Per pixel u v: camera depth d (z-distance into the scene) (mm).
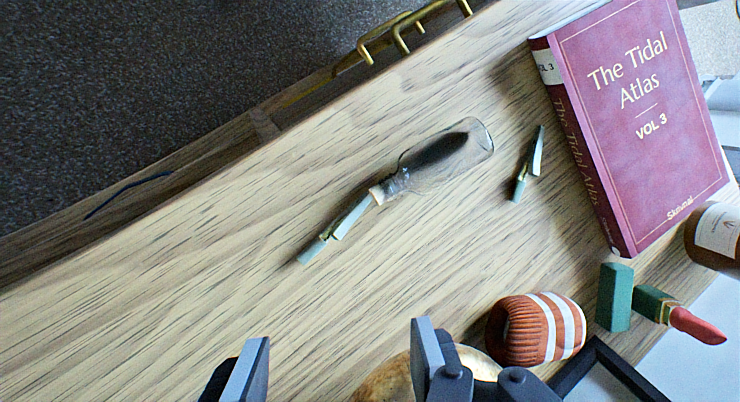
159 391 337
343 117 373
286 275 363
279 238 359
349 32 1131
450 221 419
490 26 424
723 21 1682
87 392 323
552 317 418
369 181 386
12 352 309
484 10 422
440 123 409
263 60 1056
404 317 407
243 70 1041
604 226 478
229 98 1033
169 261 331
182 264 334
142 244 324
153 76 975
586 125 436
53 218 838
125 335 326
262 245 355
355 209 369
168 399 339
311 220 368
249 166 347
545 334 408
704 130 503
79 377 320
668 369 541
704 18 1642
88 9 932
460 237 425
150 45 970
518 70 439
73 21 926
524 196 451
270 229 356
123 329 325
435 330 186
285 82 1078
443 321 423
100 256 317
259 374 160
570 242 479
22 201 921
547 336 410
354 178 380
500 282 446
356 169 380
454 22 568
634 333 524
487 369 356
